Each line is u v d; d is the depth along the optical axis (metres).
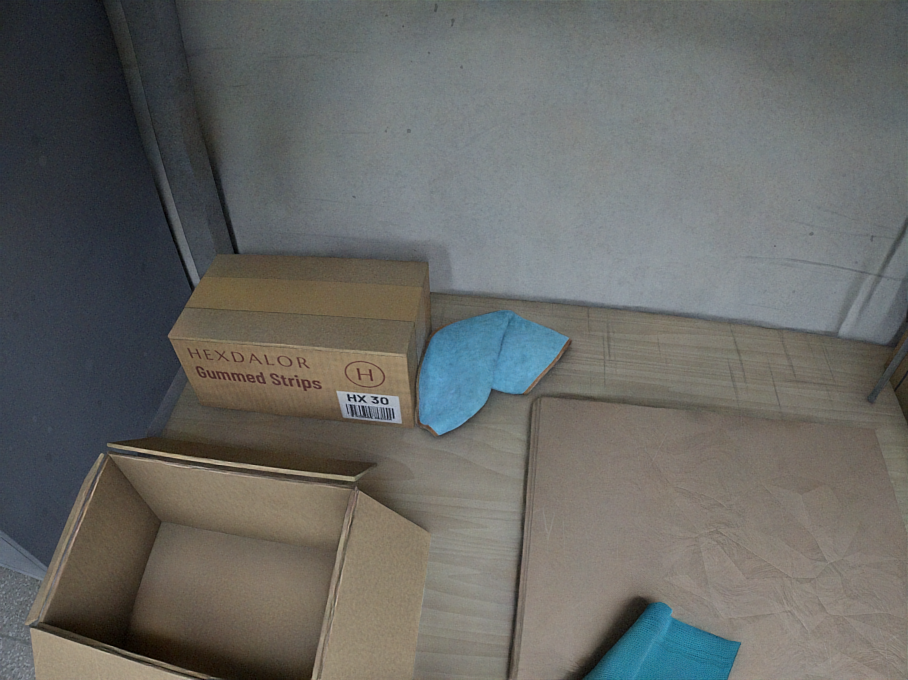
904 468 0.538
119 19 0.505
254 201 0.693
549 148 0.595
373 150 0.624
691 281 0.695
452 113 0.579
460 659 0.437
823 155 0.528
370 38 0.522
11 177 0.414
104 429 0.617
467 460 0.567
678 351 0.662
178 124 0.543
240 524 0.483
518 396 0.620
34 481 0.488
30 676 0.538
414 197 0.665
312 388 0.562
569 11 0.476
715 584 0.450
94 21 0.471
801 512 0.491
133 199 0.623
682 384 0.629
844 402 0.606
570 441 0.554
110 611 0.411
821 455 0.534
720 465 0.532
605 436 0.558
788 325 0.718
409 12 0.497
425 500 0.538
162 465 0.423
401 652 0.373
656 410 0.578
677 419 0.570
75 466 0.560
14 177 0.418
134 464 0.430
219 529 0.500
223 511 0.468
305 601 0.465
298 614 0.457
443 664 0.434
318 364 0.534
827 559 0.454
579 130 0.573
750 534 0.480
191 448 0.459
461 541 0.510
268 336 0.527
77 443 0.564
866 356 0.657
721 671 0.393
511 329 0.676
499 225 0.679
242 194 0.686
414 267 0.590
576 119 0.564
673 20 0.461
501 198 0.651
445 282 0.755
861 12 0.411
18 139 0.413
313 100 0.582
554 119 0.568
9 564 0.553
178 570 0.478
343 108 0.587
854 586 0.432
